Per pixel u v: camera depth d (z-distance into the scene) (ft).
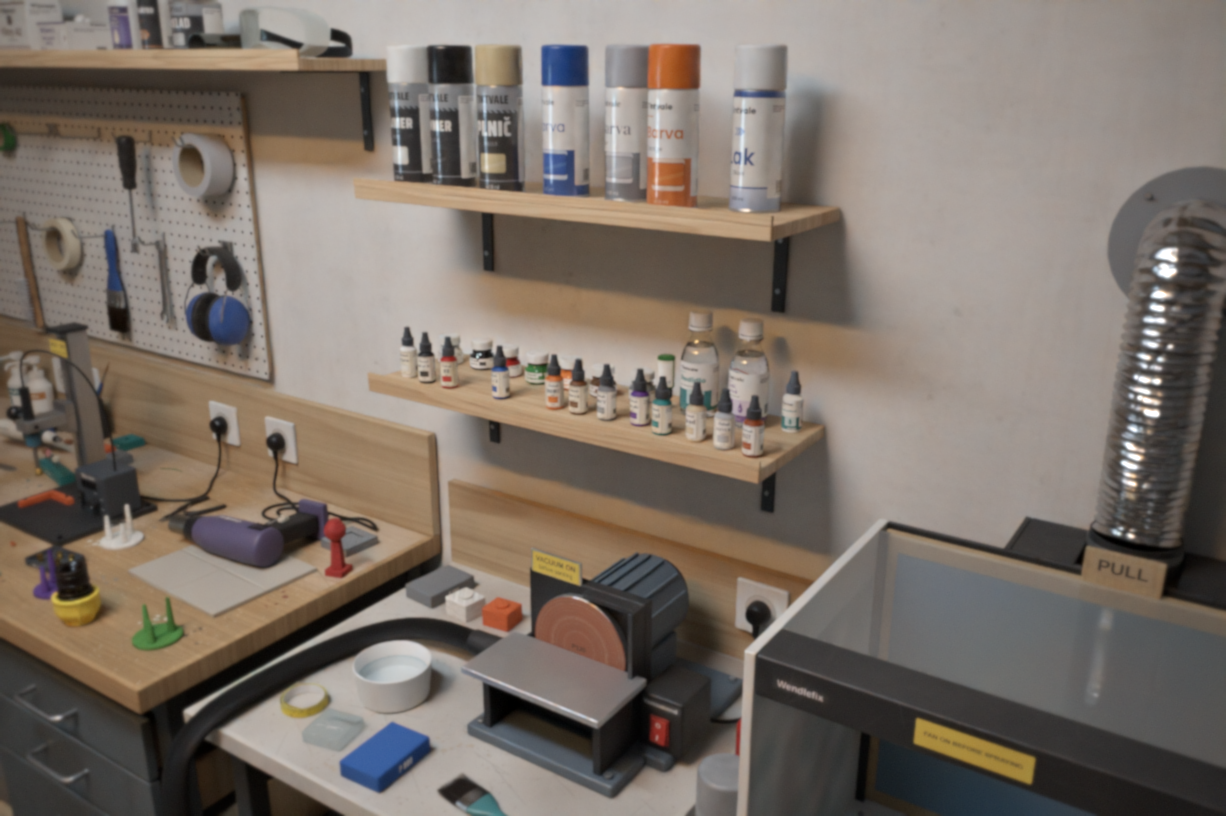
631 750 4.485
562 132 4.538
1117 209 3.860
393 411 6.336
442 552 6.422
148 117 6.791
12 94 7.607
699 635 5.381
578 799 4.269
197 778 5.221
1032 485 4.300
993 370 4.266
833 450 4.762
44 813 5.954
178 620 5.355
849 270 4.497
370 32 5.653
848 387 4.641
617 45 4.331
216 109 6.399
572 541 5.701
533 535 5.853
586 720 4.154
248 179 6.421
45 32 6.433
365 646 5.286
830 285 4.563
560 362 5.211
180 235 6.929
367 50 5.698
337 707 4.866
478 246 5.622
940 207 4.215
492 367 5.049
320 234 6.288
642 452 4.501
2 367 8.763
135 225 7.182
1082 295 4.004
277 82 6.154
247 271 6.638
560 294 5.398
